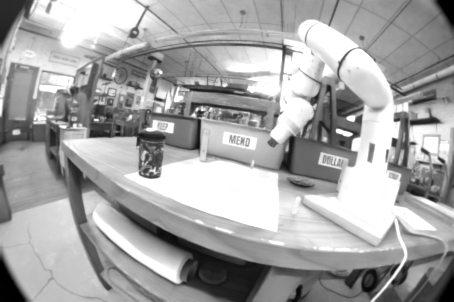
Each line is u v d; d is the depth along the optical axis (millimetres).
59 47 1855
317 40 242
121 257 365
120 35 2877
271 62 4747
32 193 652
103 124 2035
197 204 236
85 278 421
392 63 1836
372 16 1092
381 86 166
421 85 1408
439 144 1056
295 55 3799
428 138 1425
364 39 1783
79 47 2640
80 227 389
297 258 161
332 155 547
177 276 325
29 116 1584
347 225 197
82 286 352
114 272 499
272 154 609
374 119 213
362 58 160
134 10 2058
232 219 211
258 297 190
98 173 250
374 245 136
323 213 253
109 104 4928
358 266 136
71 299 222
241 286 391
